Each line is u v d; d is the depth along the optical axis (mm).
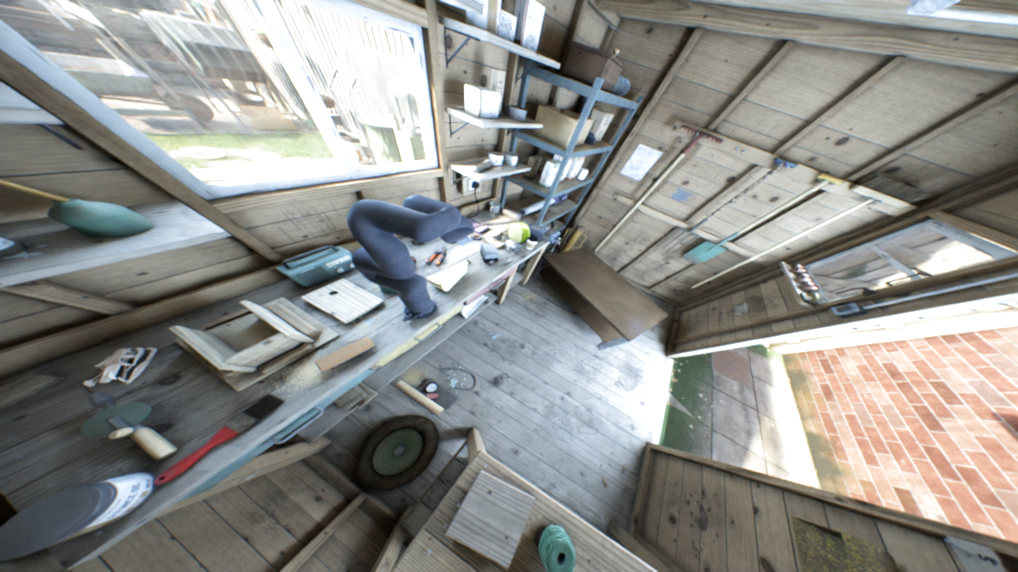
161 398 541
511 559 501
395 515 978
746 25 879
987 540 507
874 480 1411
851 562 572
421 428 1175
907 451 1395
